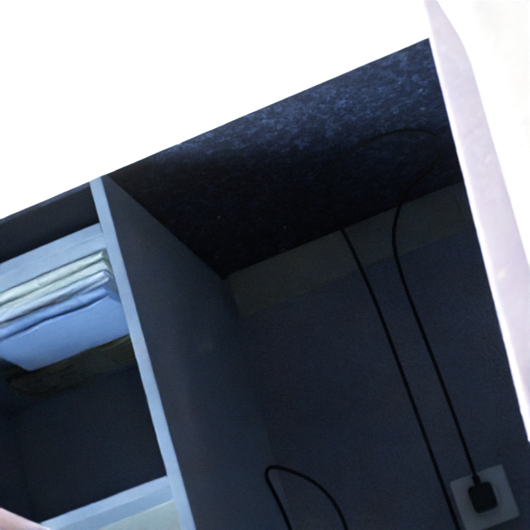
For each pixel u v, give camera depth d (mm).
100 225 1985
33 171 409
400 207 2363
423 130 2182
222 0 361
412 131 2171
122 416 2422
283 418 2362
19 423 2476
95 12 351
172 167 2076
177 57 378
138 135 408
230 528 1947
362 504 2278
